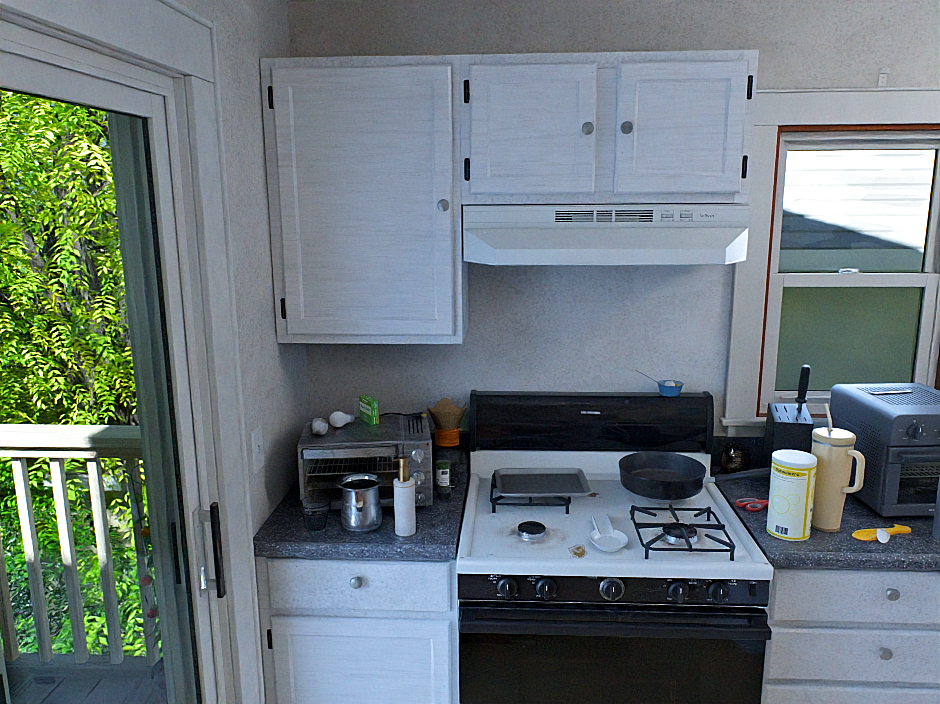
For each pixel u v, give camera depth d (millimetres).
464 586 1850
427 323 2095
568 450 2392
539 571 1814
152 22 1366
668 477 2254
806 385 2229
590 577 1829
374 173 2022
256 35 1973
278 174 2034
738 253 1959
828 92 2191
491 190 2009
